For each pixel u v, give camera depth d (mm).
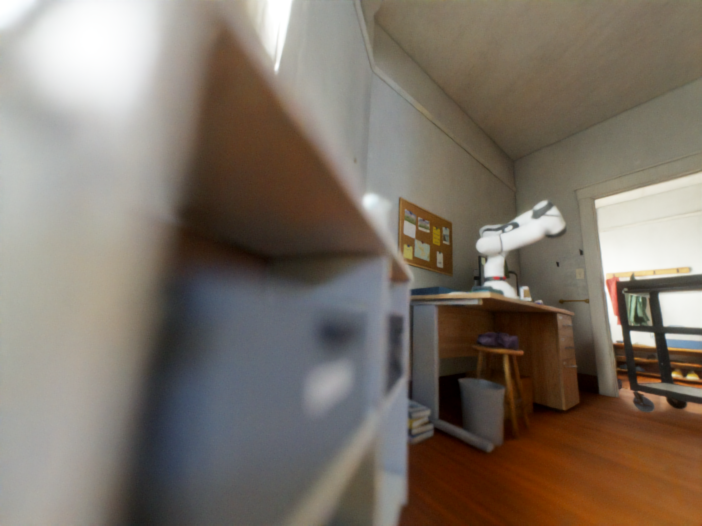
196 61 154
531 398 1791
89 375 79
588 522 779
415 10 1882
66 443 75
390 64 2027
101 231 82
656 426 1664
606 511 831
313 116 199
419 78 2268
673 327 1870
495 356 2211
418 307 1626
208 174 283
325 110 1105
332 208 351
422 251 1994
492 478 972
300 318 236
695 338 3365
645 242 4088
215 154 246
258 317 181
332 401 305
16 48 148
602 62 2156
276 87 168
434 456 1104
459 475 977
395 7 1872
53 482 72
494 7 1834
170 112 104
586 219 2728
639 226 4169
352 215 370
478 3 1817
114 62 90
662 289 1917
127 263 89
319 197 321
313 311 260
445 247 2205
